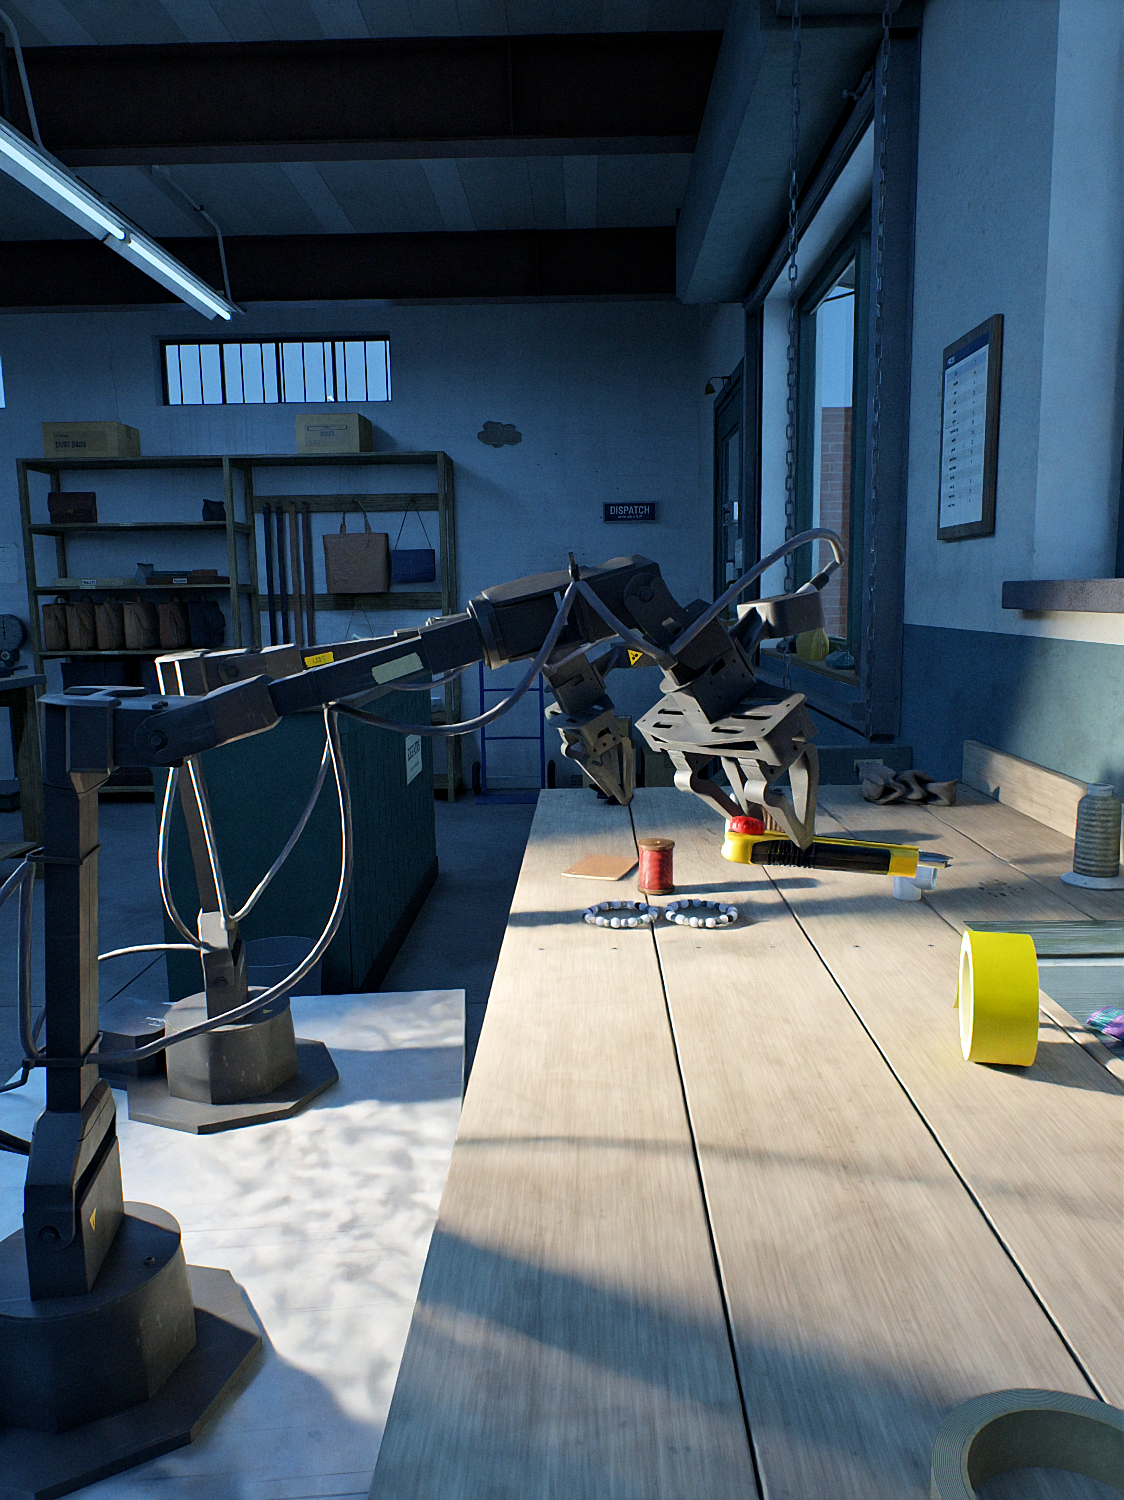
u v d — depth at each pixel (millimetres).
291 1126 1027
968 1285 521
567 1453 423
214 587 6098
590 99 3593
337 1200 900
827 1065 763
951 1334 487
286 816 2974
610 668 1142
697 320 6220
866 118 2326
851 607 3214
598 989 916
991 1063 763
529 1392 456
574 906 1159
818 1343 482
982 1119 683
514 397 6300
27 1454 626
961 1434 398
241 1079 1063
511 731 6593
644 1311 506
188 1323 708
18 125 3636
